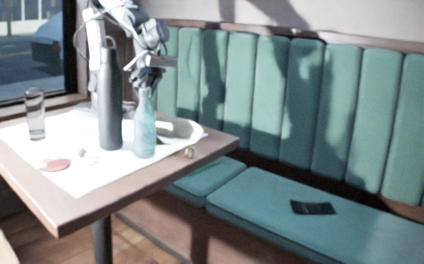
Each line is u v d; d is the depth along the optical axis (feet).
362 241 3.003
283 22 4.997
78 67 7.202
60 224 1.901
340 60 3.823
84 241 5.463
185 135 3.266
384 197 3.727
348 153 3.942
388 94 3.415
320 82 4.124
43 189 2.278
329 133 4.044
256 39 4.776
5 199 5.938
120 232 5.772
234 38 4.973
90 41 3.837
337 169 4.001
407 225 3.158
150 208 5.210
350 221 3.366
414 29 3.572
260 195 4.069
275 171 4.969
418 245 2.828
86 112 3.920
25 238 5.389
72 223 1.960
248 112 4.983
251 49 4.792
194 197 4.240
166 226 4.980
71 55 7.098
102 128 2.878
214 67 5.324
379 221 3.294
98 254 3.527
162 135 3.337
